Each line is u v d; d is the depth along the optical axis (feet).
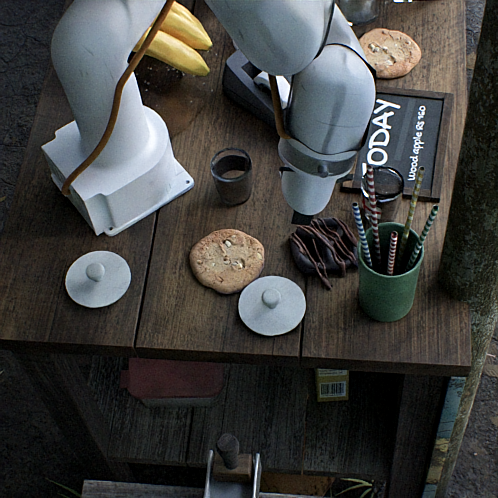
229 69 4.246
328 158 3.161
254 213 4.079
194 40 4.347
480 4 8.603
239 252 3.954
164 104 4.418
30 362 4.153
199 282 3.927
